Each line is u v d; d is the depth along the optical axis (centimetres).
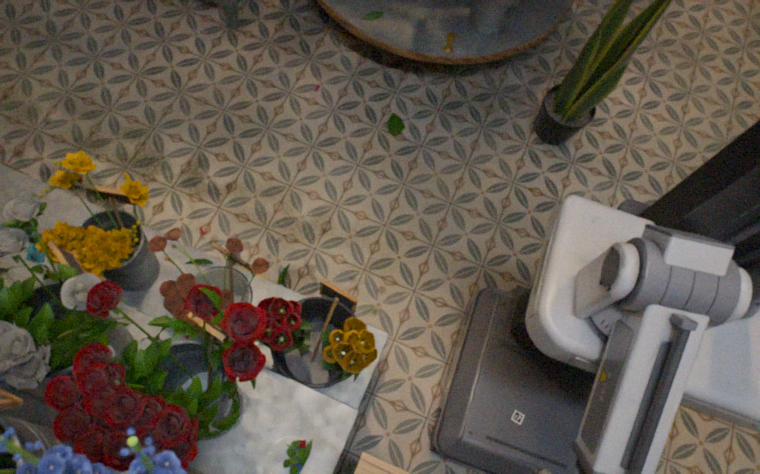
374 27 212.2
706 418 193.3
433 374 191.6
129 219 158.0
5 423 77.0
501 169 226.8
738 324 89.5
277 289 176.4
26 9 239.2
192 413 92.9
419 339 196.1
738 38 266.9
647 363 75.1
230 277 156.8
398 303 200.7
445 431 164.3
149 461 45.5
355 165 222.0
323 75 238.3
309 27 248.1
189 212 208.1
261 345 169.0
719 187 85.3
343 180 218.8
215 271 157.2
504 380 166.6
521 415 162.9
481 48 212.4
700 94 251.2
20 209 100.0
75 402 88.7
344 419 140.7
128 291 172.2
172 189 211.3
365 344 135.7
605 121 240.8
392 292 202.2
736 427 192.9
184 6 247.0
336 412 141.2
